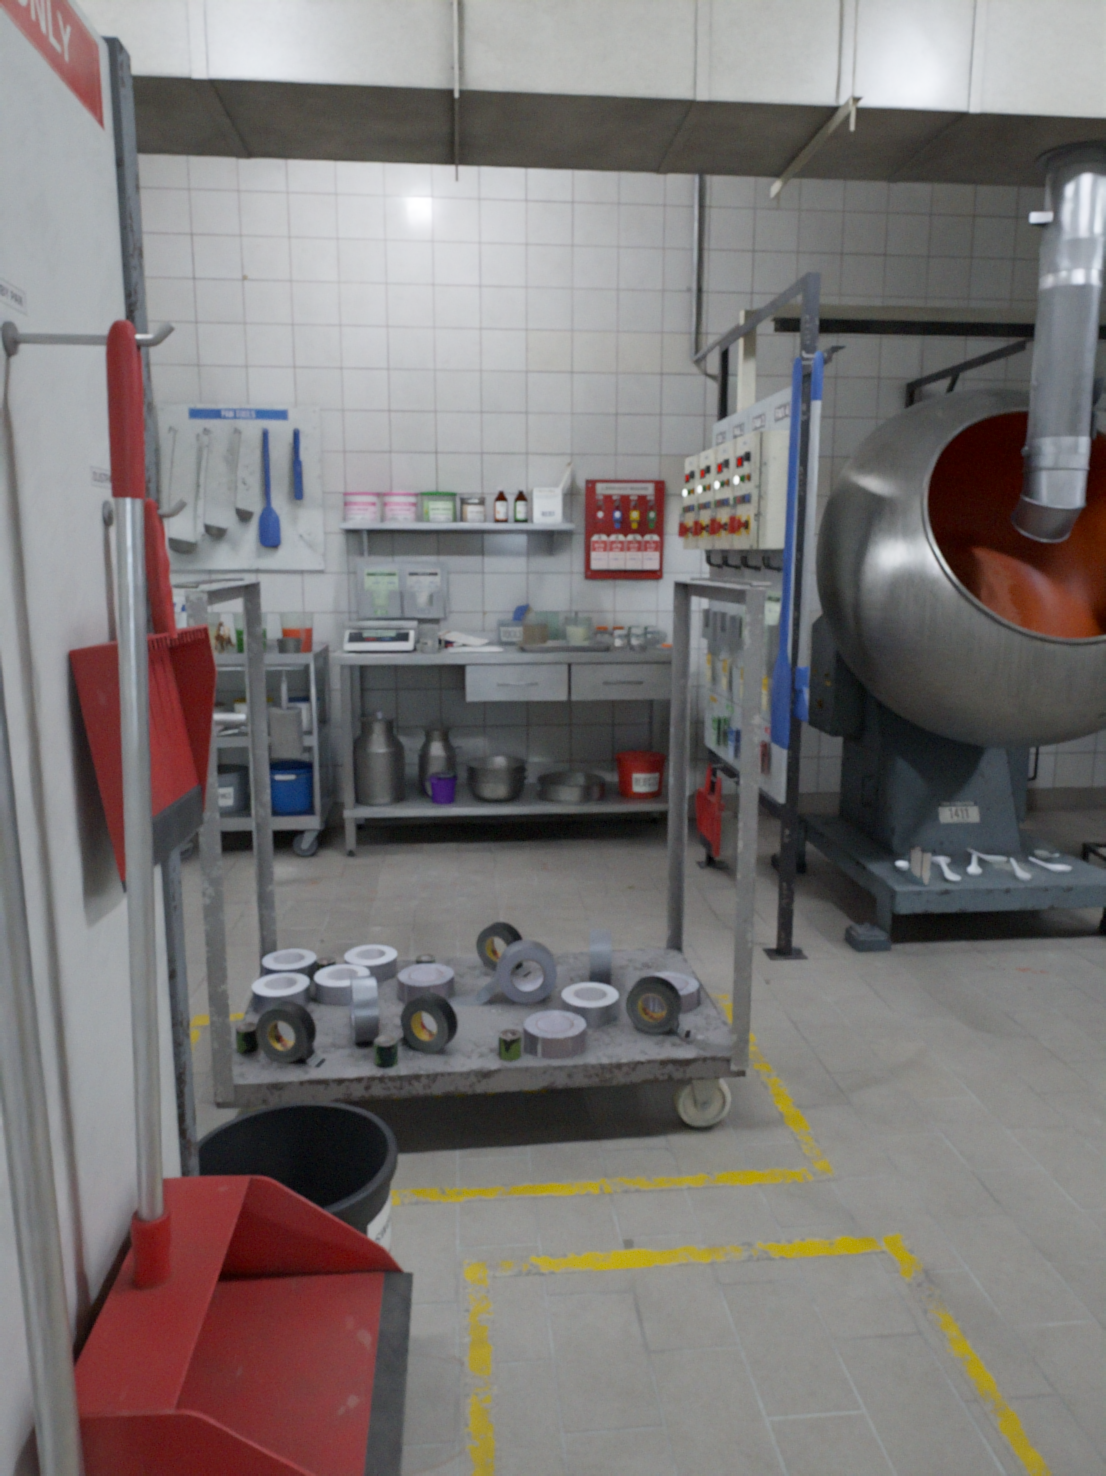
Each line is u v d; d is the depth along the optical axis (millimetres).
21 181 786
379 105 2573
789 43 2532
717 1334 1686
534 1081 2158
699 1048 2234
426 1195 2047
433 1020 2190
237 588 2409
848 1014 2853
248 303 4370
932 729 3251
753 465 3021
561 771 4839
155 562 967
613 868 4163
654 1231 1941
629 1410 1536
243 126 2706
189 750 1122
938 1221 1972
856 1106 2380
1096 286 2876
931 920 3583
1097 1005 2913
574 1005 2339
